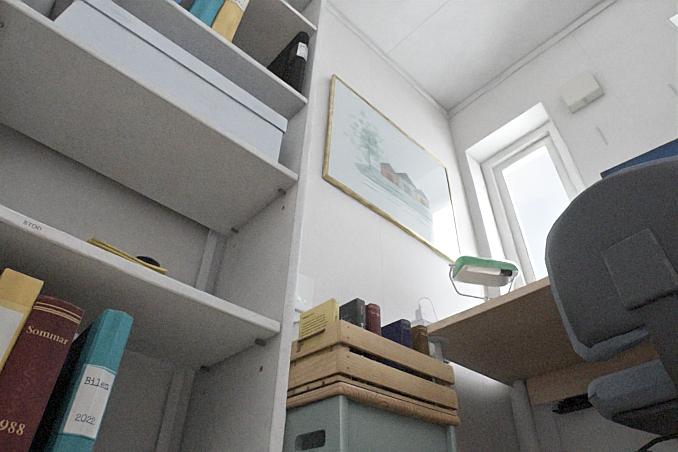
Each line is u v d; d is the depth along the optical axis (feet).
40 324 1.346
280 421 1.805
